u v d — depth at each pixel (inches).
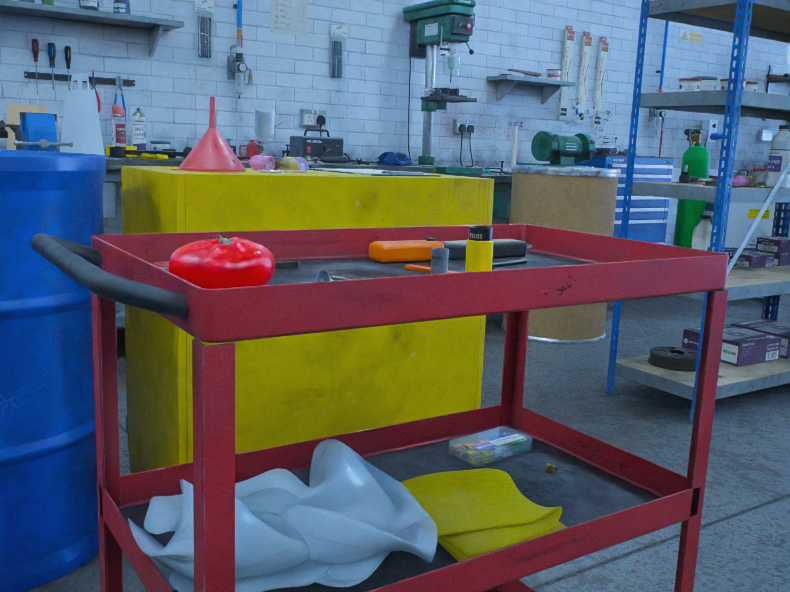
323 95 176.85
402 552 39.89
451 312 32.81
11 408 64.69
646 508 42.54
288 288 28.48
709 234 124.45
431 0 187.96
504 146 207.91
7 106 132.71
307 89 174.49
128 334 84.44
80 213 67.78
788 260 141.48
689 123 247.04
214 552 28.69
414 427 53.93
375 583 36.97
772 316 151.59
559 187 158.32
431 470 50.19
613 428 113.83
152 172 73.43
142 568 35.89
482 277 33.40
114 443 42.67
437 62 191.92
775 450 107.73
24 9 135.87
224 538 28.81
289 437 78.52
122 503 43.54
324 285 29.27
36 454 66.34
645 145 237.71
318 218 76.06
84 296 68.75
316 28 173.16
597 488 48.49
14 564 66.95
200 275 31.70
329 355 79.42
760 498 92.18
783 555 79.03
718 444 109.13
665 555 78.08
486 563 36.53
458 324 87.93
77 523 71.20
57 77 146.18
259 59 167.30
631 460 49.52
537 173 159.88
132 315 82.59
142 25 149.60
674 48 237.31
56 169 64.26
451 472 46.79
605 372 143.02
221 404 27.83
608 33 221.39
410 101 189.63
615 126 229.30
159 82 156.87
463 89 197.53
